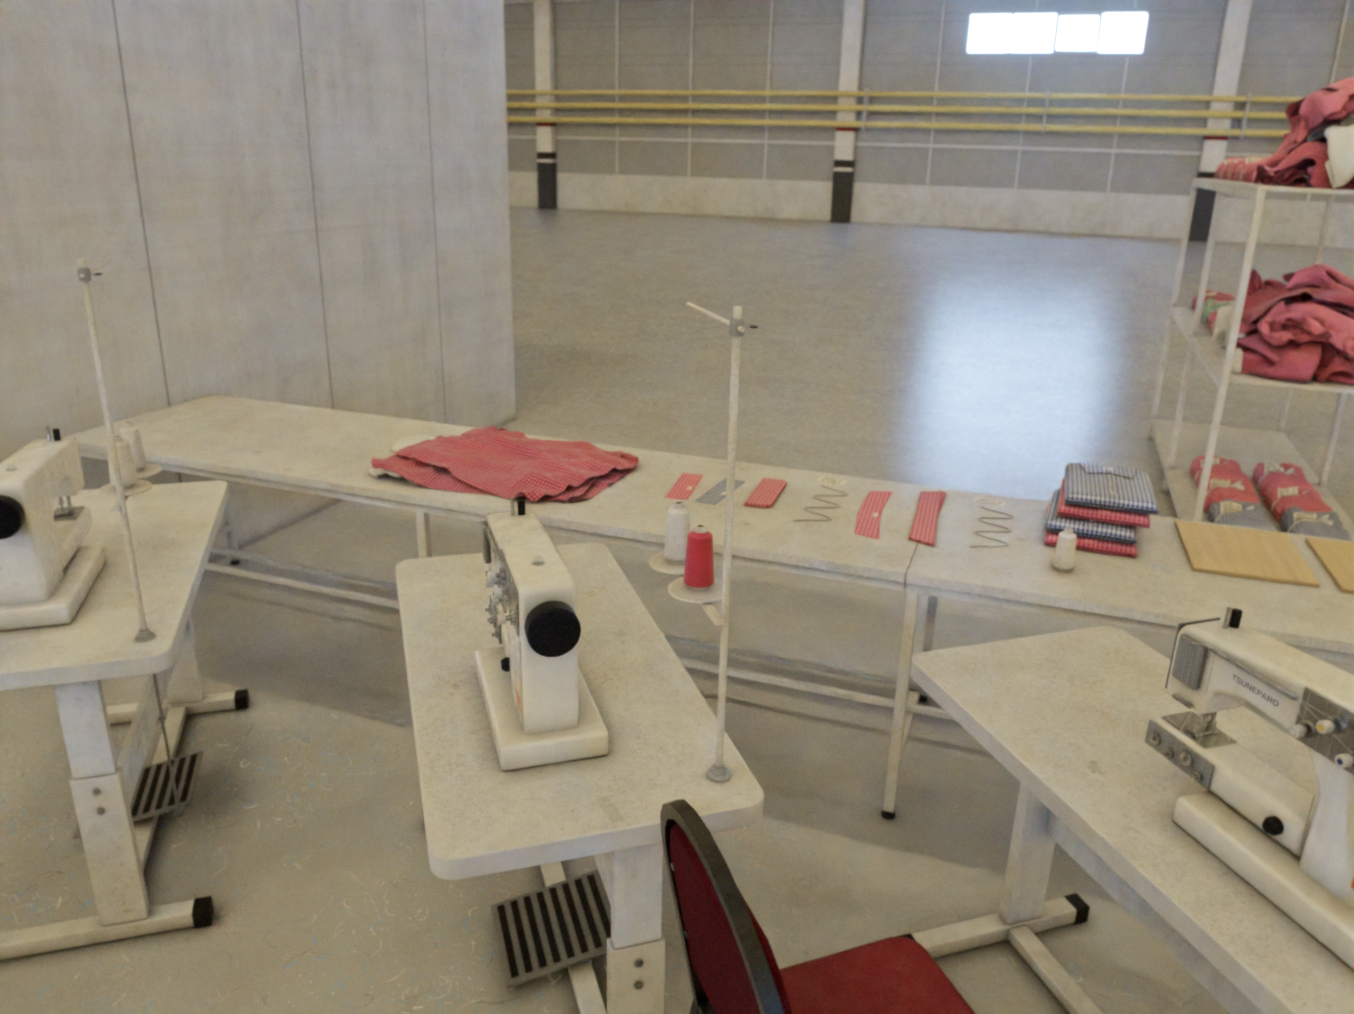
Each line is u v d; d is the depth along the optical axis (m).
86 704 2.117
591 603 2.346
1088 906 2.426
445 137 5.653
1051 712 1.928
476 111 5.909
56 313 3.564
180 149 3.971
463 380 6.181
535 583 1.654
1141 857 1.528
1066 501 2.745
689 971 1.637
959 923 2.368
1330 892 1.386
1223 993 1.820
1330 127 4.120
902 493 3.160
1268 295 4.784
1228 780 1.559
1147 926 2.000
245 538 4.608
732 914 1.193
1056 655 2.150
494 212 6.252
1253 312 4.475
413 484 3.125
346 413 3.936
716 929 1.313
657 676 2.028
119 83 3.671
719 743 1.683
